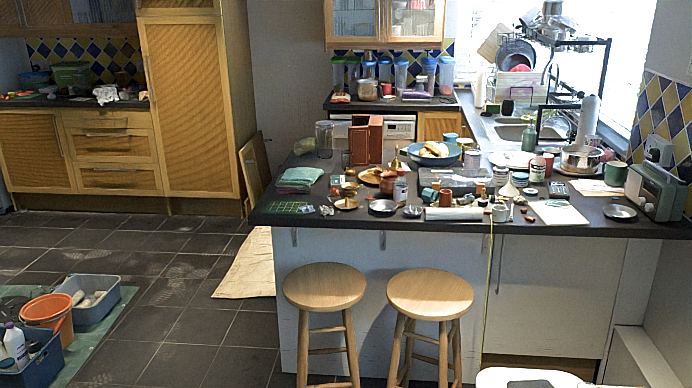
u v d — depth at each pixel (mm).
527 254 2072
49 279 3224
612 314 2138
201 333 2708
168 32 3513
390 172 2061
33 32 3838
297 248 2167
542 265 2083
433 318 1738
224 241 3666
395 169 2301
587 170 2207
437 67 4001
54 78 4348
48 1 3714
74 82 4066
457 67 4120
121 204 4127
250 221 1889
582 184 2111
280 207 1948
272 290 3050
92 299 3006
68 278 2994
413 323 2060
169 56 3574
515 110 3315
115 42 4180
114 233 3807
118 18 4096
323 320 2292
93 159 3927
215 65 3568
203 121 3728
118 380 2395
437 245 2097
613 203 1949
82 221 4007
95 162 3939
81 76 4079
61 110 3802
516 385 1225
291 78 4155
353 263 2167
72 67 4013
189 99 3676
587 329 2175
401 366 2345
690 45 1840
